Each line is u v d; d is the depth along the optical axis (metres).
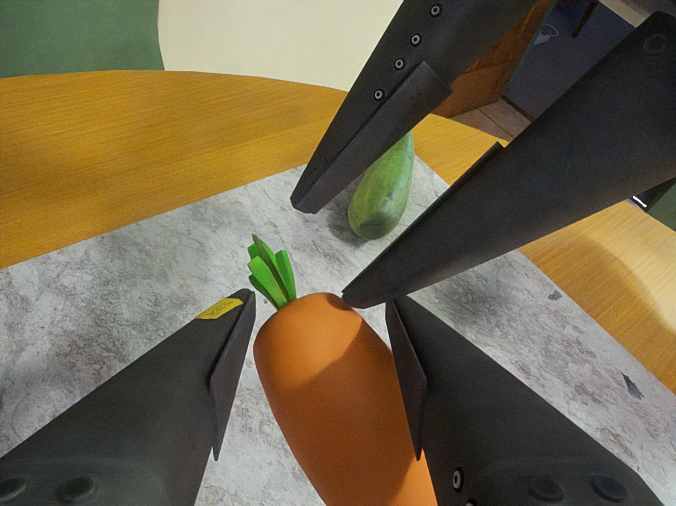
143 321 0.338
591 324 0.430
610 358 0.411
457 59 0.147
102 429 0.080
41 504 0.064
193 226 0.399
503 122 2.031
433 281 0.138
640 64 0.103
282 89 0.547
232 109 0.505
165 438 0.081
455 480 0.080
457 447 0.084
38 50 1.068
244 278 0.379
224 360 0.112
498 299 0.424
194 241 0.390
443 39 0.140
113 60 1.188
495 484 0.072
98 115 0.456
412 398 0.113
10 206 0.373
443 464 0.088
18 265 0.343
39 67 1.094
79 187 0.399
